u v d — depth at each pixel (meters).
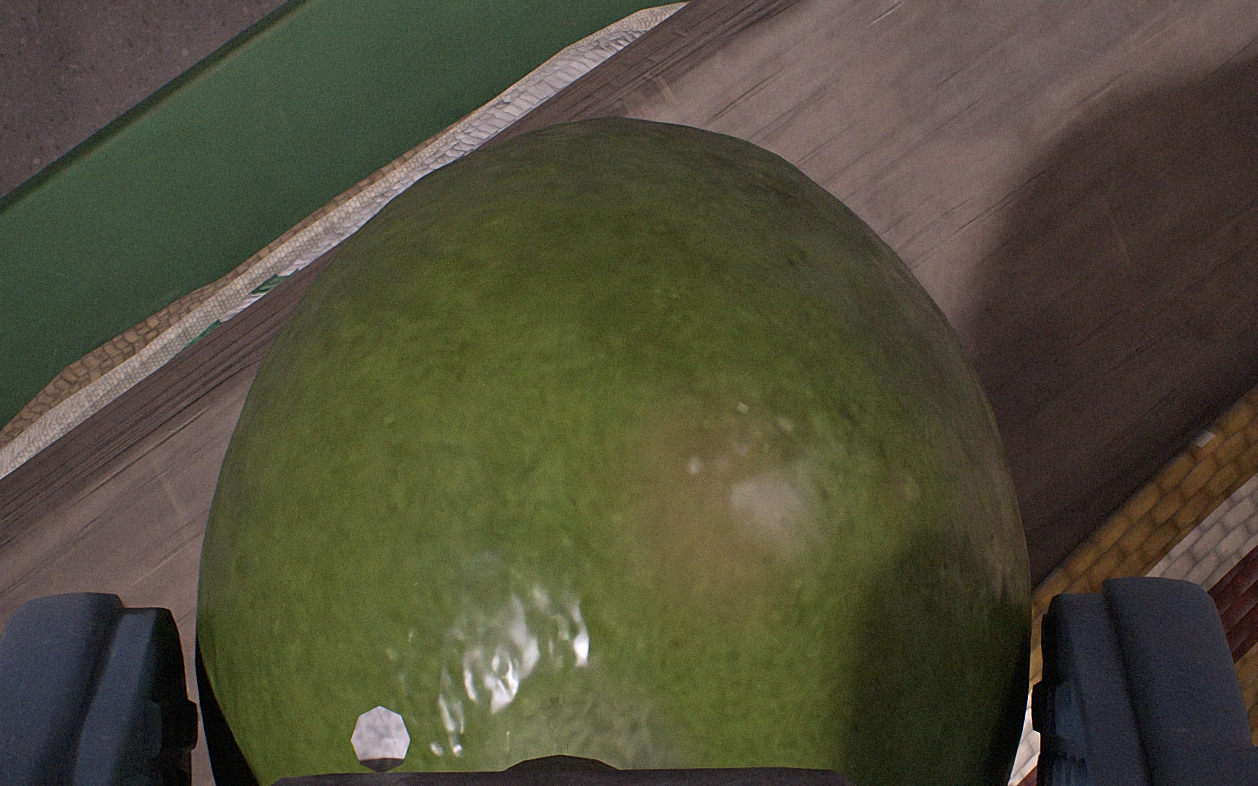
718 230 0.191
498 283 0.187
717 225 0.192
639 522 0.179
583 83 0.359
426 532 0.180
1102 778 0.180
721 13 0.351
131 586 0.330
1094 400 0.356
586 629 0.178
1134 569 0.355
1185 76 0.353
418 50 0.852
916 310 0.200
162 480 0.329
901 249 0.347
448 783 0.125
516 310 0.185
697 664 0.179
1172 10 0.351
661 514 0.179
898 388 0.191
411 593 0.180
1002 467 0.202
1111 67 0.350
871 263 0.199
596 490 0.179
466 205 0.195
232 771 0.193
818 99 0.342
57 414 0.800
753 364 0.185
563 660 0.178
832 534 0.183
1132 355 0.356
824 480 0.183
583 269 0.187
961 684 0.190
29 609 0.197
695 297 0.186
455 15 0.853
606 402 0.181
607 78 0.355
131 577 0.330
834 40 0.341
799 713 0.181
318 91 0.846
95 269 0.837
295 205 0.849
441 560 0.180
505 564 0.179
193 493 0.330
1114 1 0.349
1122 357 0.356
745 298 0.187
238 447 0.196
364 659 0.181
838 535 0.183
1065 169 0.351
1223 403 0.360
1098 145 0.351
